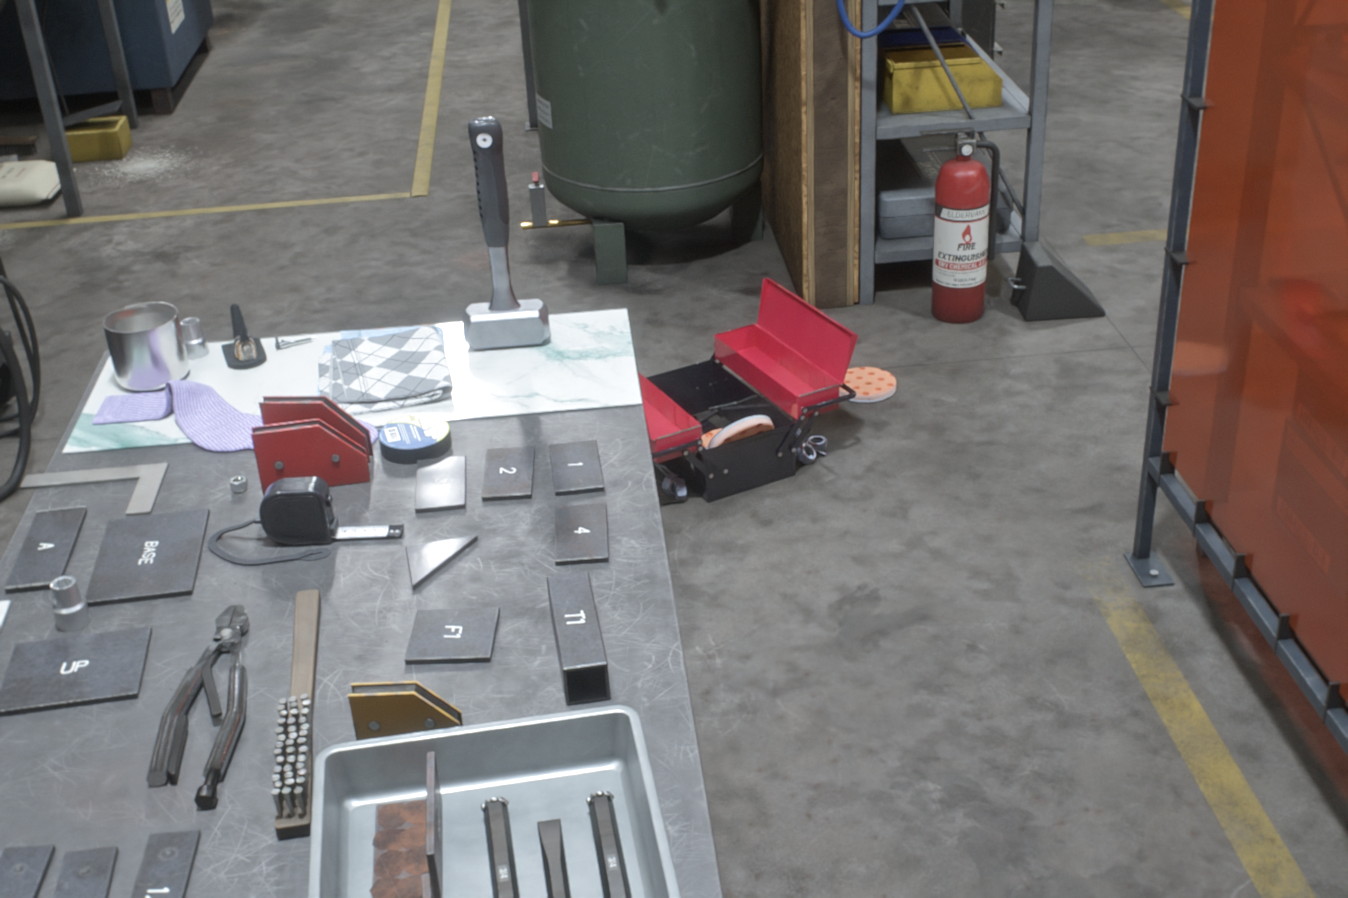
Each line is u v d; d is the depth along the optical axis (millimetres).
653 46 3904
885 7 4478
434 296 4236
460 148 5283
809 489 3287
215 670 1402
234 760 1295
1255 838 2360
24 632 1466
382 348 1909
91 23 5583
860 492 3267
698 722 2655
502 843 1168
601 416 1778
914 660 2772
